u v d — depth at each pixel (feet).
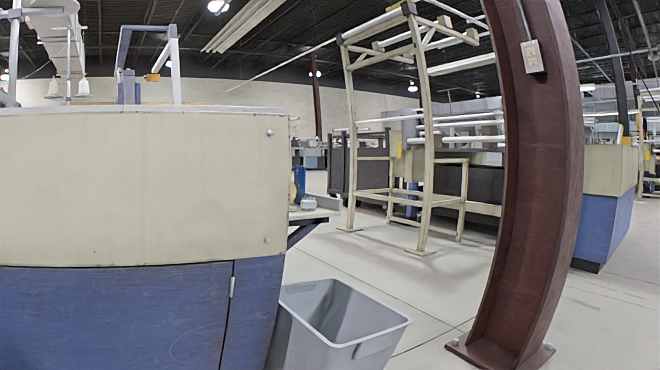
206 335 2.076
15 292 2.026
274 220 2.053
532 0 1.245
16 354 2.050
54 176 2.003
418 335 2.631
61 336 2.049
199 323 2.069
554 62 1.213
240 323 2.086
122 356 2.069
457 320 2.577
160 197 2.025
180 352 2.079
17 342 2.045
